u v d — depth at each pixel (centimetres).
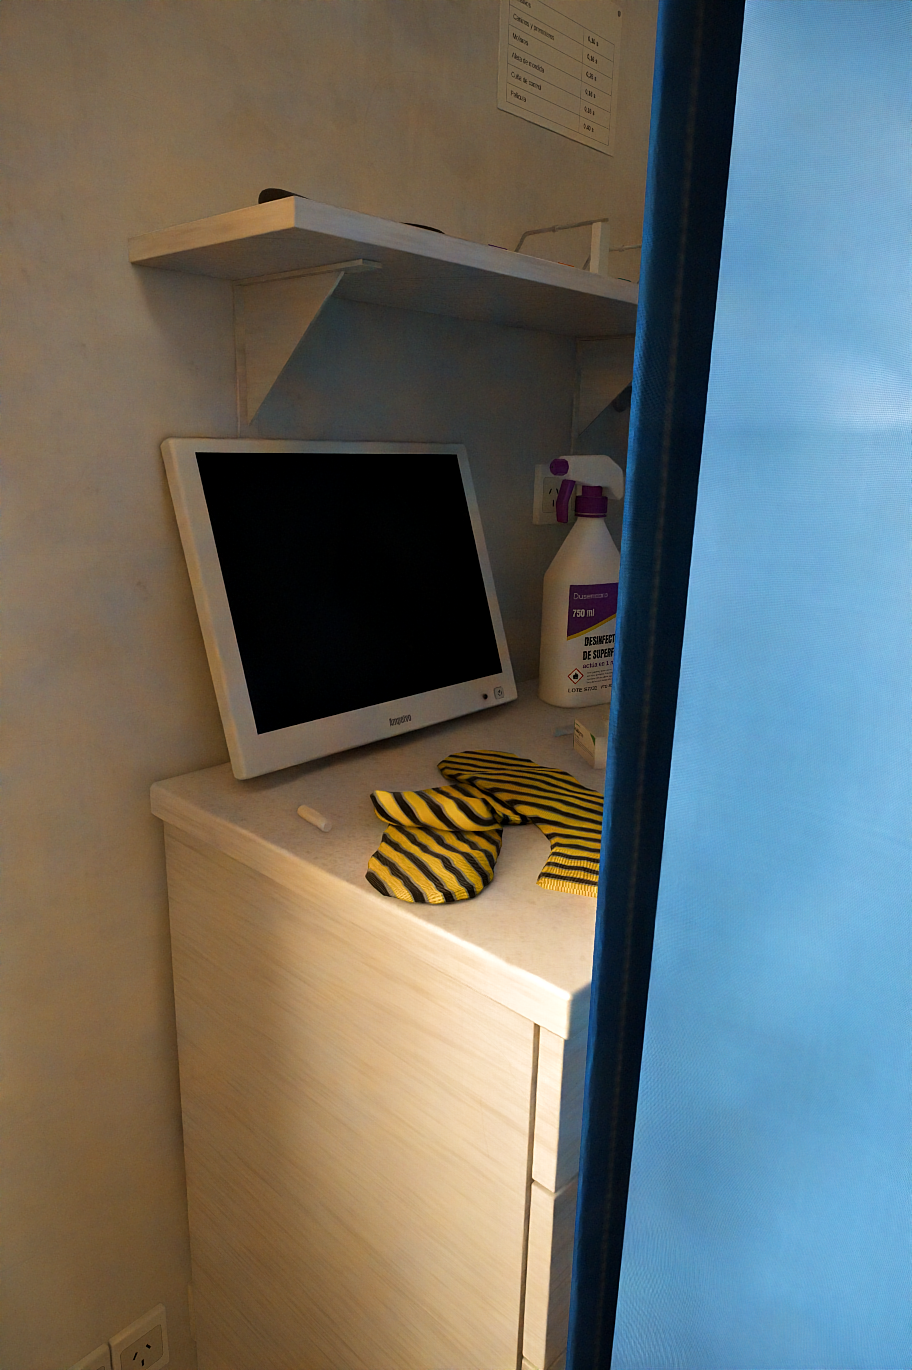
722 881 14.9
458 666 90.7
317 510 80.6
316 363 82.6
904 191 11.6
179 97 68.9
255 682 74.0
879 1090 13.8
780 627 13.6
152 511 73.7
